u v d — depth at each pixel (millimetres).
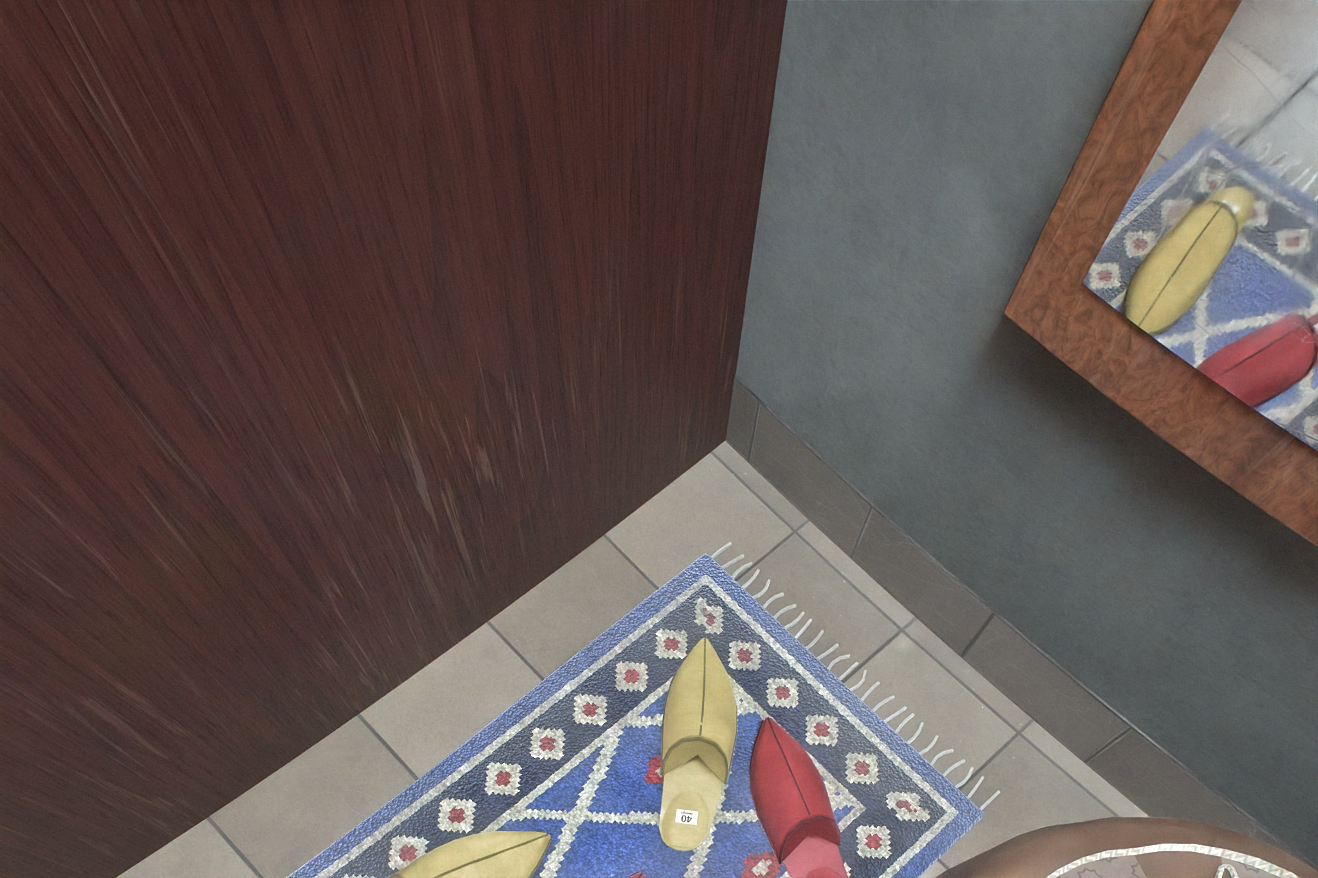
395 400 676
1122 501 736
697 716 895
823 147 751
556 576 1007
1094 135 582
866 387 860
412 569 825
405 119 554
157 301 525
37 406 523
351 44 513
